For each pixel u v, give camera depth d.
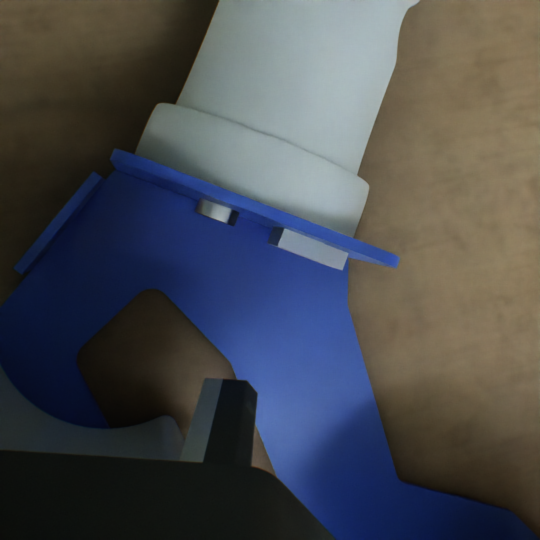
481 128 0.202
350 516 0.192
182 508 0.077
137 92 0.185
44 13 0.181
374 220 0.196
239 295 0.187
